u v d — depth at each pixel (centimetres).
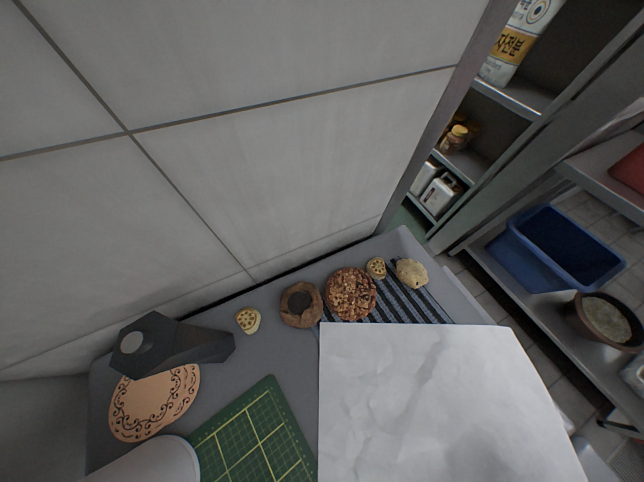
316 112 17.8
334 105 18.1
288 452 27.4
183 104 13.2
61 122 11.4
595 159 79.5
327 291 36.8
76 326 26.8
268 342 34.3
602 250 107.5
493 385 32.0
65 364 33.6
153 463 22.2
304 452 27.5
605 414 108.1
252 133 16.8
